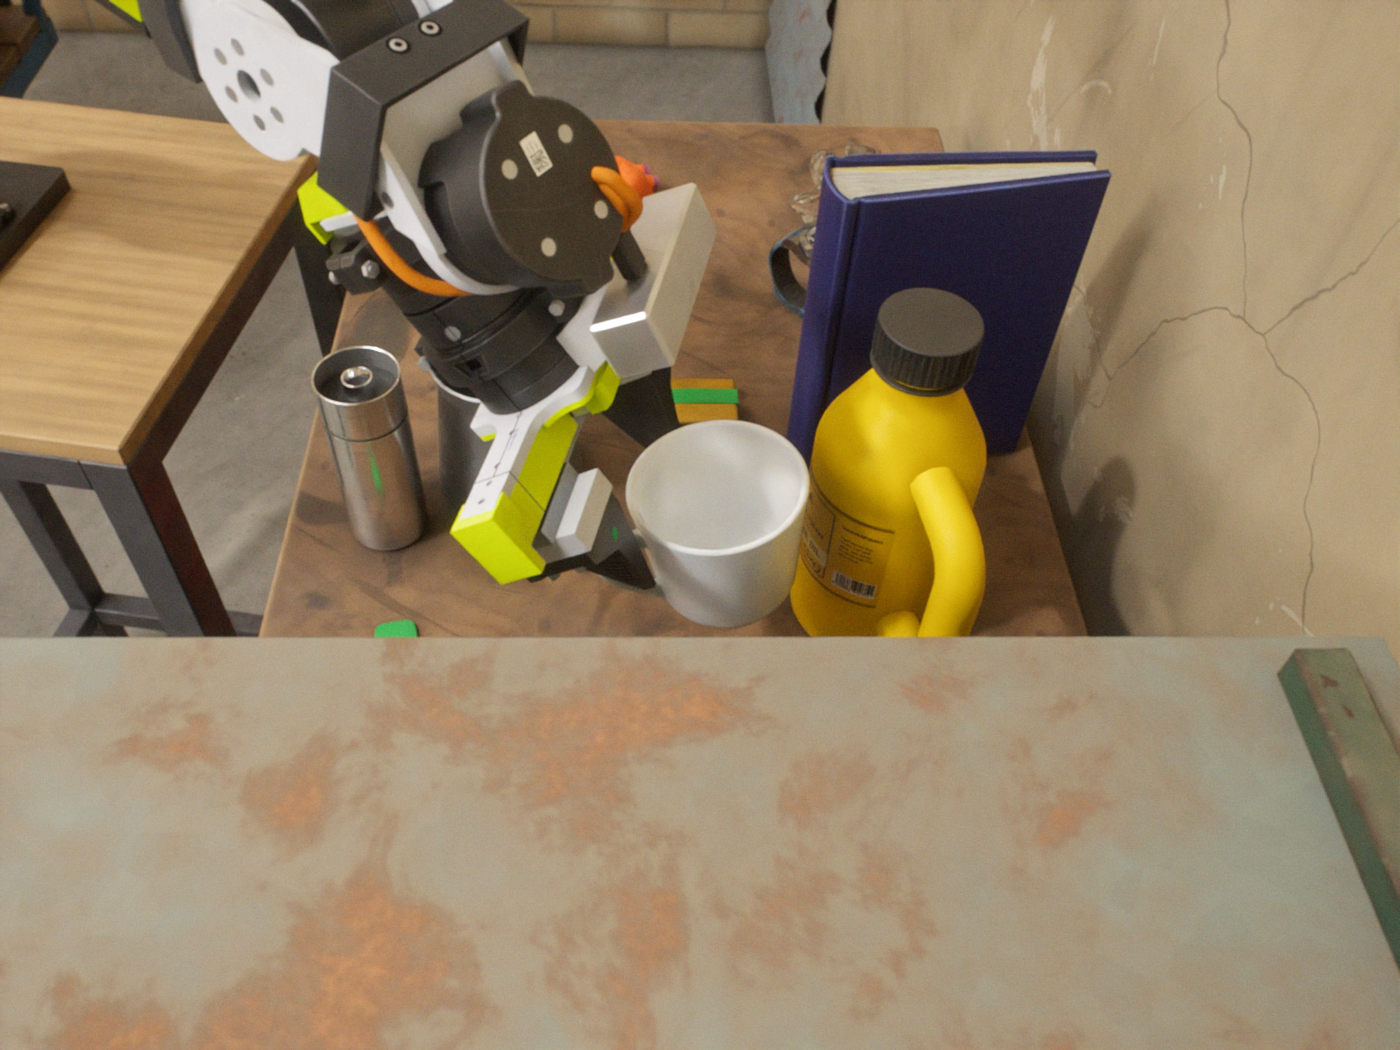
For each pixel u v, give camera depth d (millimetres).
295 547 705
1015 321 690
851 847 351
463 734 370
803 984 324
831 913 338
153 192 874
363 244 441
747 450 582
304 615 674
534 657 390
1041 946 334
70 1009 311
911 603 630
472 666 386
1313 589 516
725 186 968
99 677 377
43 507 1324
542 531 471
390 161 397
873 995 323
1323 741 369
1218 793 368
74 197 866
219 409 1872
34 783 353
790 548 549
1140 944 336
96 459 718
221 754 362
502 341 467
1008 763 372
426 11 435
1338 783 361
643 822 353
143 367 753
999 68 967
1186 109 637
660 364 438
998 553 727
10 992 314
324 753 363
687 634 677
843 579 621
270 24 394
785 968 327
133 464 725
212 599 854
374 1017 314
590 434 777
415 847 345
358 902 334
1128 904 343
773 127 1029
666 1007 319
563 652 391
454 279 429
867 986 325
